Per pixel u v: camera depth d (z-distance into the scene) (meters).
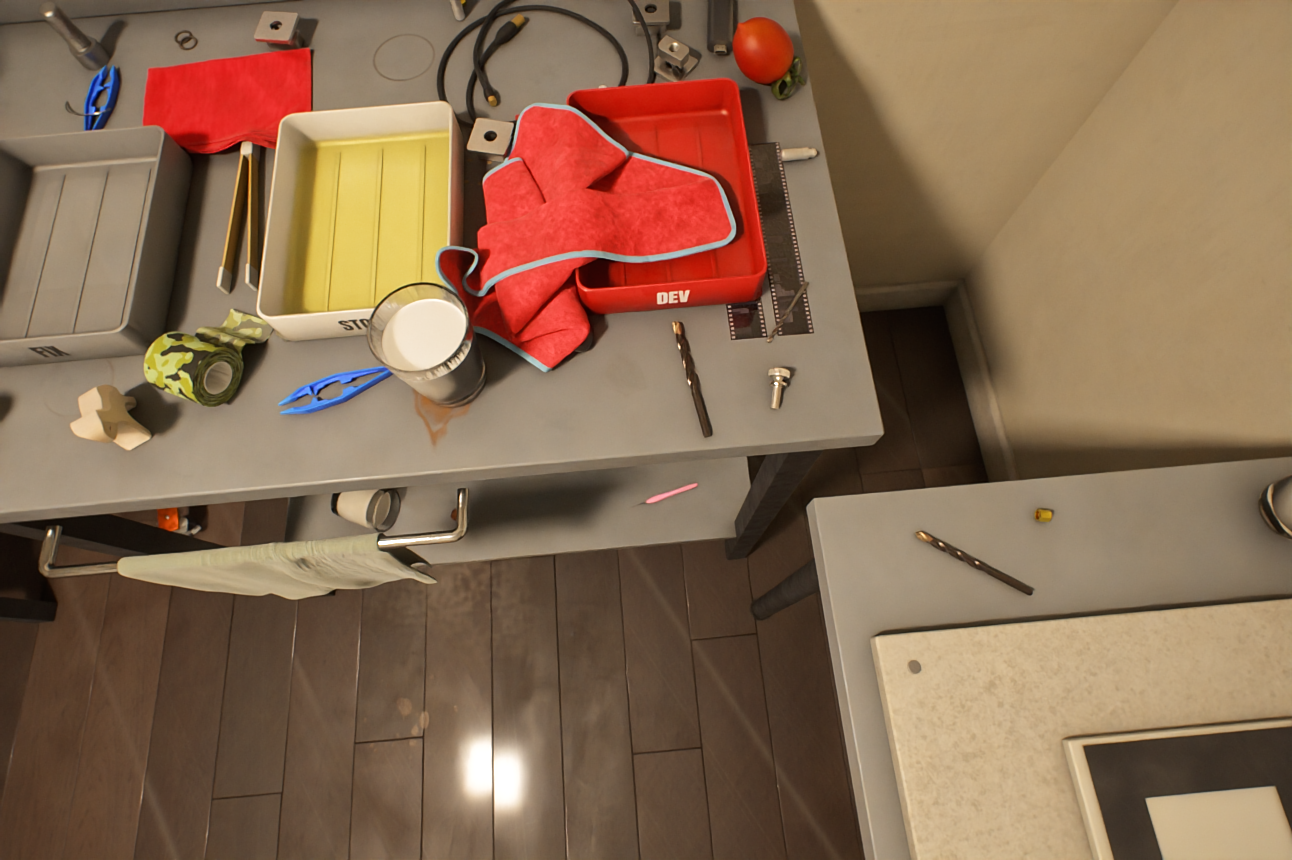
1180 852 0.553
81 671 1.403
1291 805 0.561
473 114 0.720
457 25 0.770
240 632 1.425
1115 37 0.968
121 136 0.674
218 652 1.412
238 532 1.495
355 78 0.746
